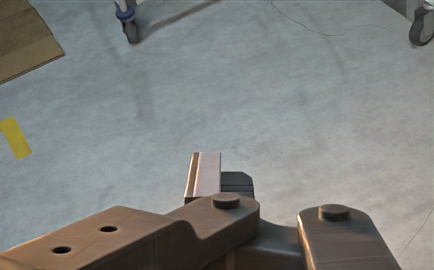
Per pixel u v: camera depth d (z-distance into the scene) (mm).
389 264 98
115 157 1941
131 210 106
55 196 1872
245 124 1948
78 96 2165
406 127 1836
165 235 99
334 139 1849
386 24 2163
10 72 2302
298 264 115
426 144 1782
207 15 2362
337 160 1794
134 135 1993
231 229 114
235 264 119
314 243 106
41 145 2030
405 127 1837
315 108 1947
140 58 2251
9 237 1795
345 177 1749
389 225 1622
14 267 79
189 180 141
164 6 2446
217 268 120
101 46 2337
